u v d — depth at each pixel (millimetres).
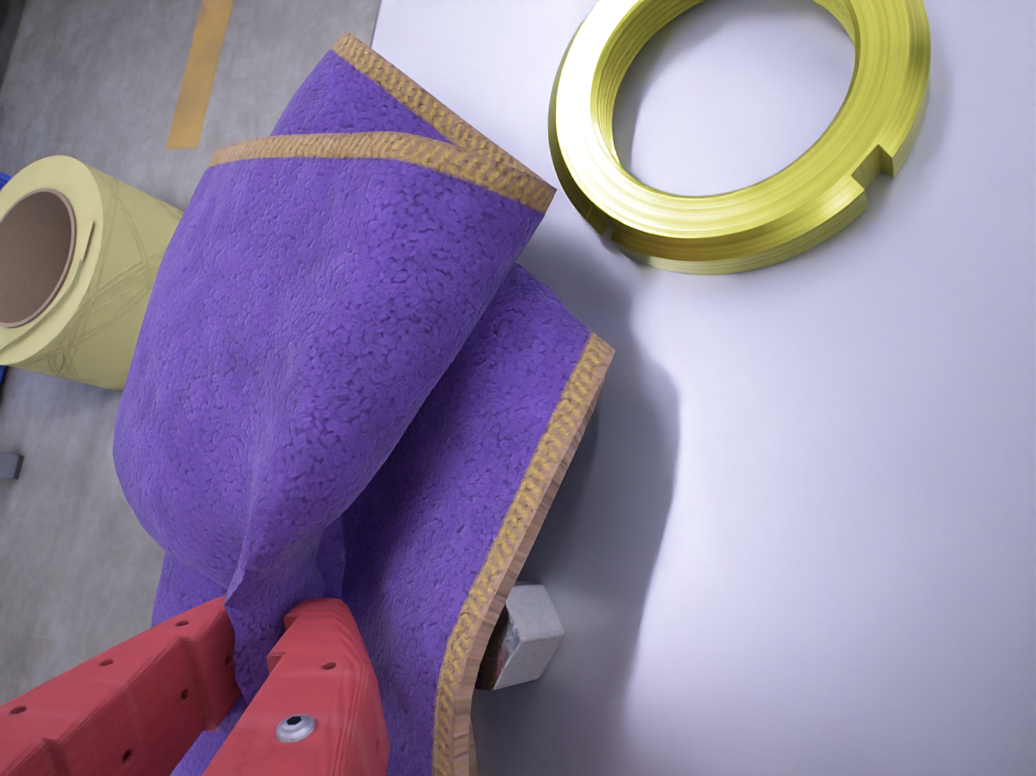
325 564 121
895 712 94
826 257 109
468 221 101
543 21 138
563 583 115
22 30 1691
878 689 95
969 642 92
